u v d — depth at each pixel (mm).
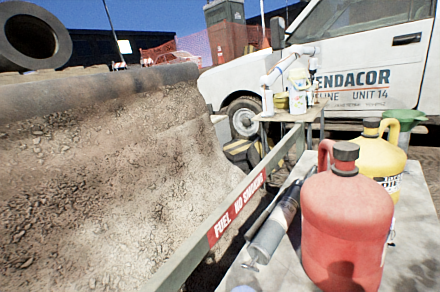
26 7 1221
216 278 1050
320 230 359
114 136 873
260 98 3037
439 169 1956
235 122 3293
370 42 1941
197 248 397
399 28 1795
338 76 2198
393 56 1888
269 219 548
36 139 683
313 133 3334
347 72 2138
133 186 919
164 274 342
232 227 1253
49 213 696
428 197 595
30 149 670
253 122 3130
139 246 901
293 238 542
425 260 434
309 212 368
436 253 444
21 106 622
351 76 2131
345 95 2230
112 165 859
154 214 983
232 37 6940
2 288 598
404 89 1934
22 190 639
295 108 1663
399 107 2007
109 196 850
